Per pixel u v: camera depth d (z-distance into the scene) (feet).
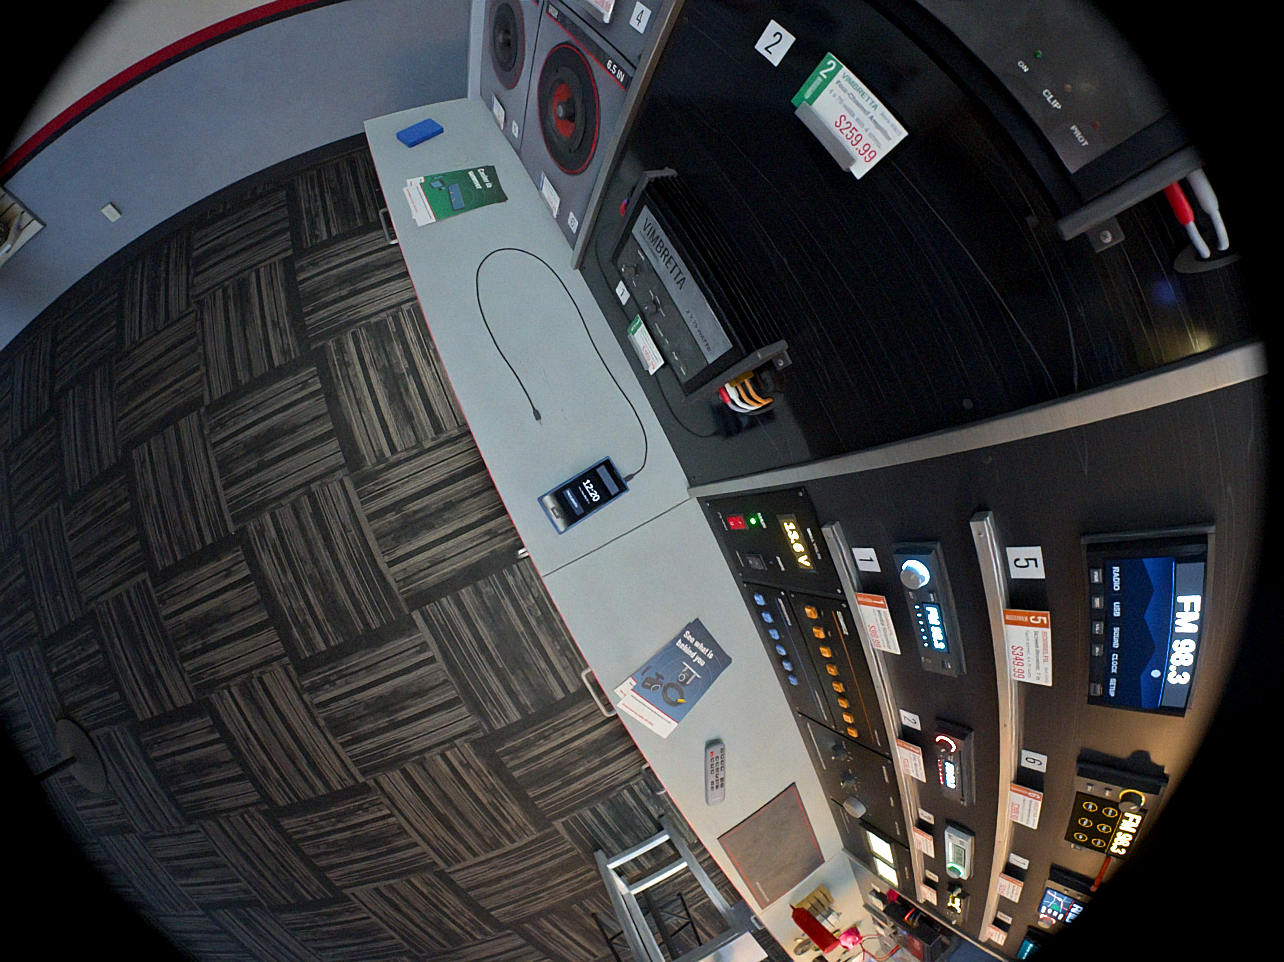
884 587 1.293
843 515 1.394
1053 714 0.619
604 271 2.296
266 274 4.613
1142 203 0.226
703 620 2.360
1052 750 0.599
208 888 2.062
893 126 0.600
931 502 1.002
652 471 2.460
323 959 2.260
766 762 2.268
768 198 1.090
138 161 2.603
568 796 4.377
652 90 1.218
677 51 1.004
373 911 3.007
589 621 2.185
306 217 4.930
